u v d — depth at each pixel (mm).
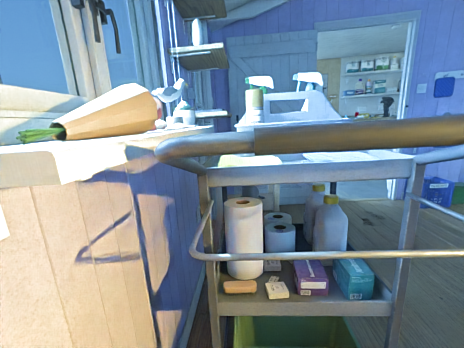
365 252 340
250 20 2808
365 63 4854
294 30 2796
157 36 1100
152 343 875
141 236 819
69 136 351
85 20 629
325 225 868
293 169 595
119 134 467
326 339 1033
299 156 851
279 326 1039
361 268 739
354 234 2360
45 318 424
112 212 650
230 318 1240
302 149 267
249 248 838
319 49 4464
